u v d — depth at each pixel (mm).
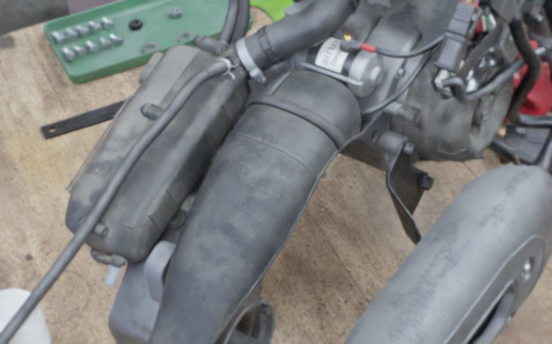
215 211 1379
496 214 1467
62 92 1965
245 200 1372
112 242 1407
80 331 1659
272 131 1395
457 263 1424
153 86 1460
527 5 1595
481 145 1555
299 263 1714
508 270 1452
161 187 1409
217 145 1462
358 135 1439
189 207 1446
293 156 1379
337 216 1766
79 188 1431
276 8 2050
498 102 1570
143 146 1392
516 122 1618
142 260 1462
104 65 1996
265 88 1522
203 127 1430
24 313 1374
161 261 1408
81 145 1886
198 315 1373
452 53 1419
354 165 1828
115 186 1391
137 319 1458
